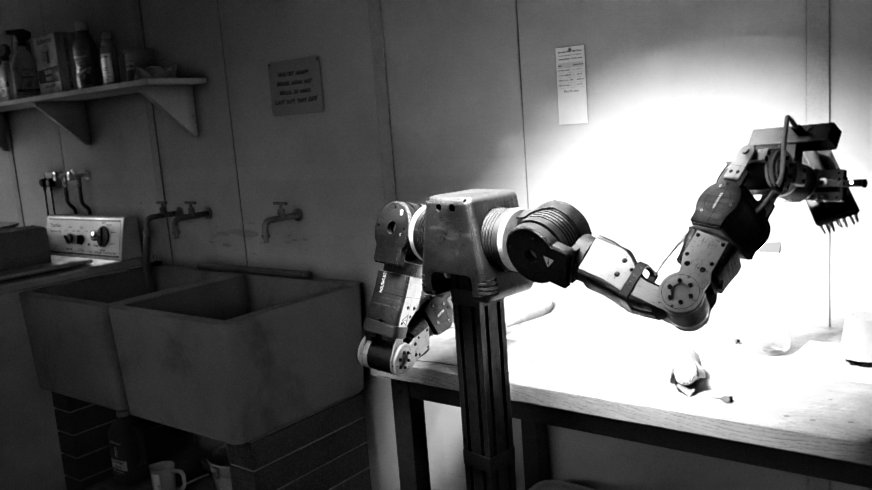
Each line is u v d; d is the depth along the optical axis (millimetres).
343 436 2521
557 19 2001
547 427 2228
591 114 1988
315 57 2523
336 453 2499
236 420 2186
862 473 1194
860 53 1610
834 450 1180
